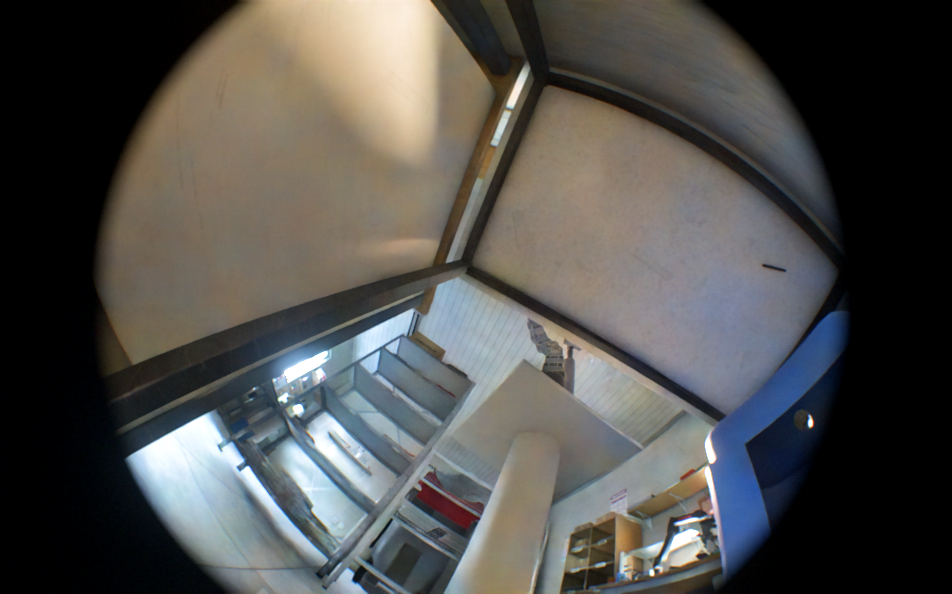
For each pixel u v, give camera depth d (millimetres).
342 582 762
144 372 76
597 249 459
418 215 456
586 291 495
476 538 254
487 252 571
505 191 508
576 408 392
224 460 693
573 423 403
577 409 391
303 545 884
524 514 274
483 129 465
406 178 366
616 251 442
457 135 409
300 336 211
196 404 176
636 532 1390
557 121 409
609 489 2311
